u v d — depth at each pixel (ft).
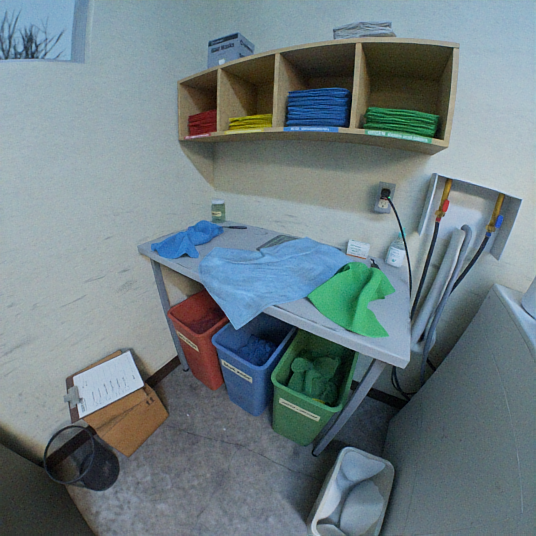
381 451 2.715
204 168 3.413
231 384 3.177
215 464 2.593
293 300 1.776
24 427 1.554
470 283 2.076
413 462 1.662
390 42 1.078
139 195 2.587
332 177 2.589
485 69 1.111
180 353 3.852
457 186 1.807
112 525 1.465
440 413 1.709
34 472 1.319
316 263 2.399
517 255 1.626
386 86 1.764
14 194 1.301
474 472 0.810
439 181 1.902
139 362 3.306
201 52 2.418
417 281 2.480
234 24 2.195
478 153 1.547
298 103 1.796
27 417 1.613
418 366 2.884
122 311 2.827
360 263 1.865
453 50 0.863
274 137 2.446
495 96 1.185
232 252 2.596
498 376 1.098
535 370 0.749
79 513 1.415
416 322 2.493
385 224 2.458
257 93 2.567
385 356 1.300
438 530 0.703
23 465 1.224
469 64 1.183
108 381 2.228
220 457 2.702
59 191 1.701
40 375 1.816
